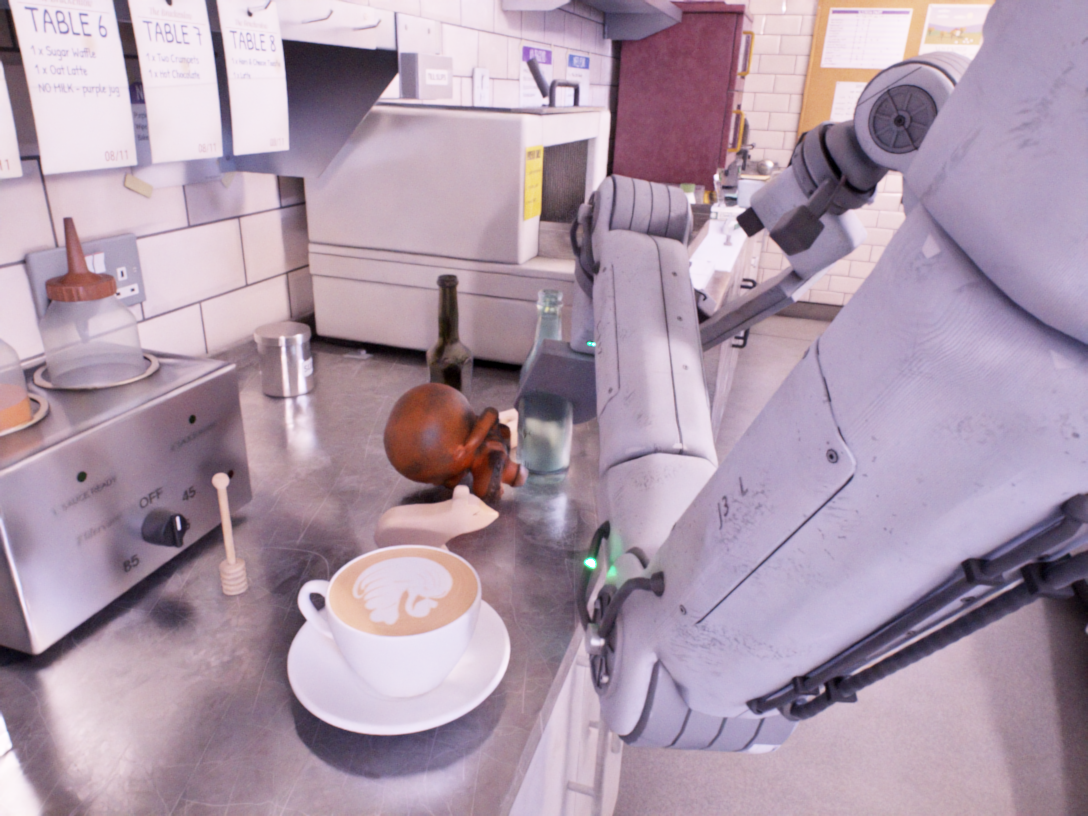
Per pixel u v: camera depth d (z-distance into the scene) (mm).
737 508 271
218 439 708
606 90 3006
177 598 640
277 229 1199
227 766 486
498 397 1077
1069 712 1788
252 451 895
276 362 1027
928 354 181
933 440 191
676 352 521
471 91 1806
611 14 2817
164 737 506
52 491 547
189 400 664
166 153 566
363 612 515
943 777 1602
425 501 803
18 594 536
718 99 2896
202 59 582
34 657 570
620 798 1526
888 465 205
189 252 1029
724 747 380
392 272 1174
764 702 322
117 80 513
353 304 1217
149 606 629
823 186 542
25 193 796
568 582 680
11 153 454
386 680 514
